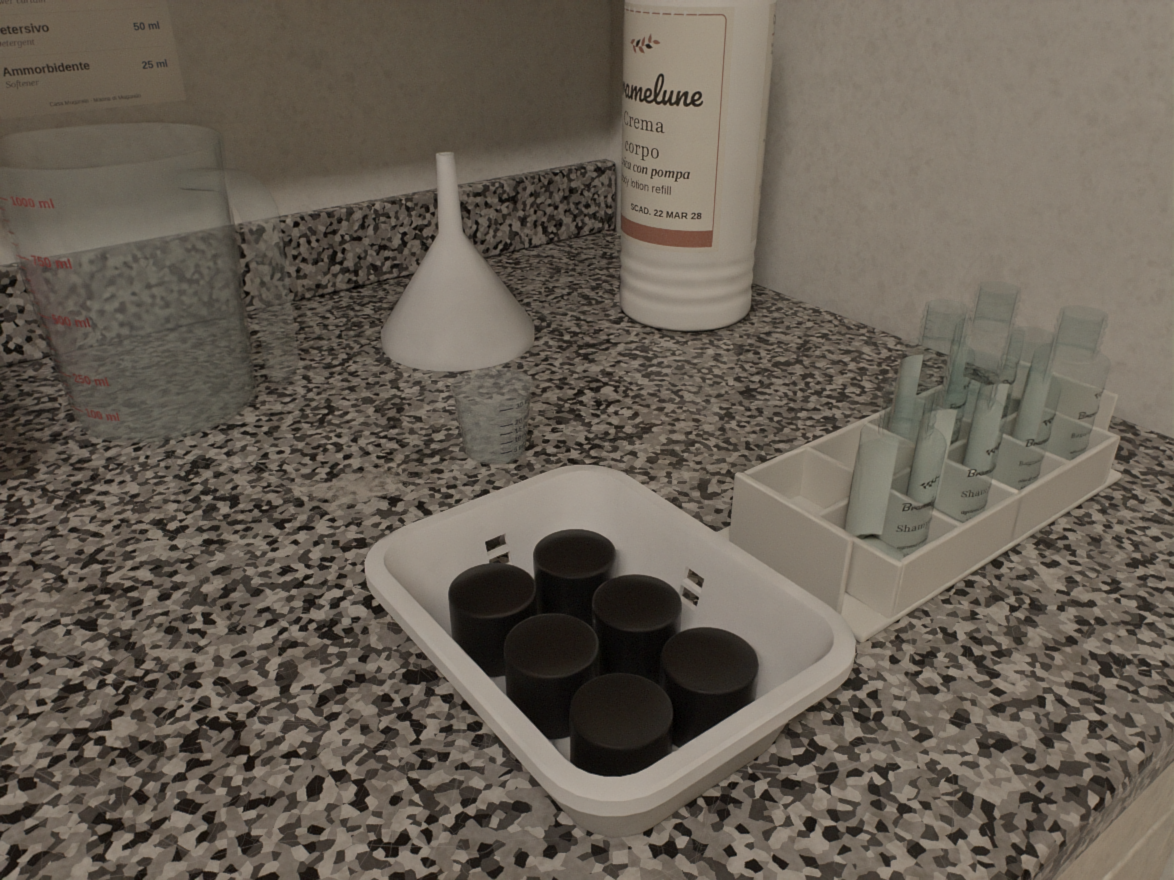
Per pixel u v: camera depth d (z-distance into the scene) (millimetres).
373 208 690
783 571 382
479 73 719
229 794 299
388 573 325
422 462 480
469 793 299
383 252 708
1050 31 499
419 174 721
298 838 284
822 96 627
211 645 360
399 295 693
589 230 820
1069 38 493
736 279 620
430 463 479
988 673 345
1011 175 539
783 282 705
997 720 325
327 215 671
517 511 372
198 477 468
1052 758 310
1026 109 521
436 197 717
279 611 377
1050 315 546
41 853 280
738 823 288
